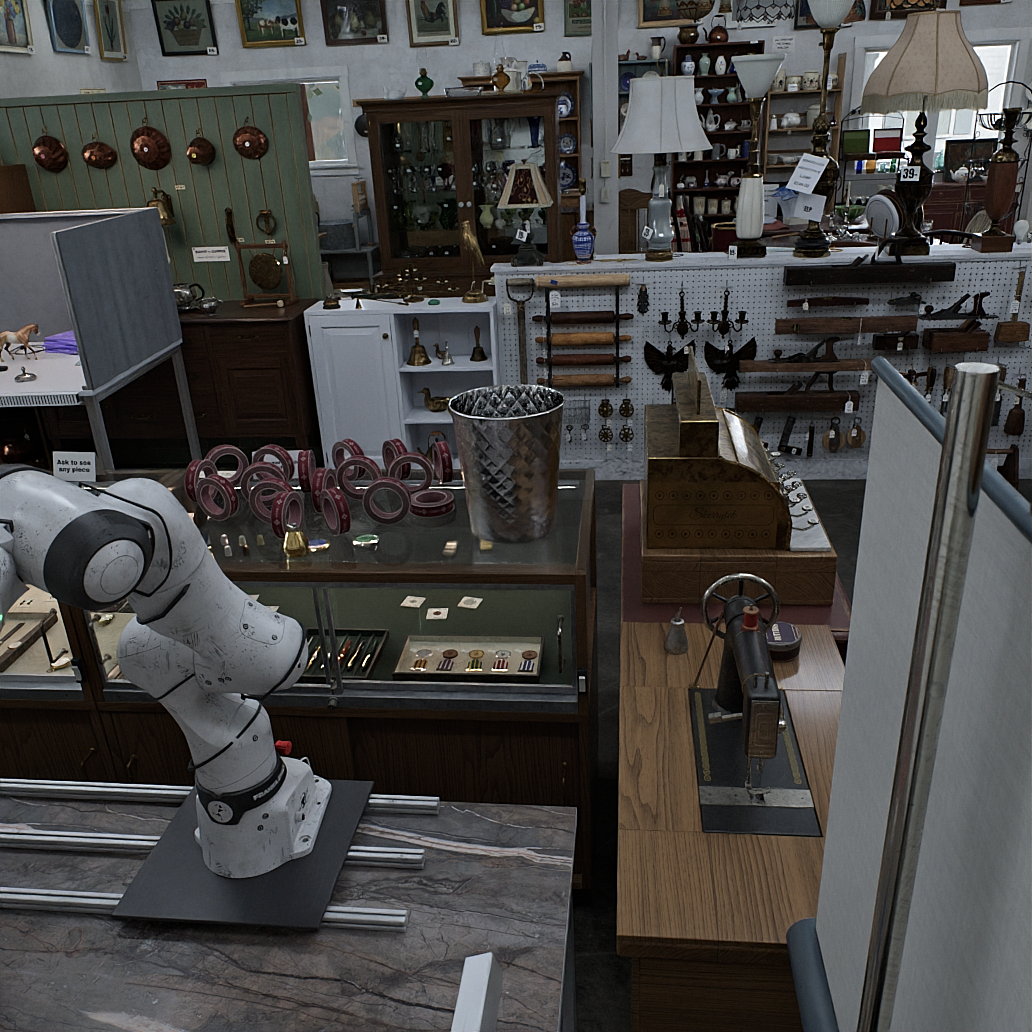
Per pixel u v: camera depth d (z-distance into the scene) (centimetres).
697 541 201.8
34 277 430.7
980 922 59.0
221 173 457.7
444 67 969.0
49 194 470.7
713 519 199.3
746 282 426.9
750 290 428.2
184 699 123.1
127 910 127.9
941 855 66.3
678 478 196.4
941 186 921.0
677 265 425.8
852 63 929.4
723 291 429.6
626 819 140.2
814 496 442.3
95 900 130.6
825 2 379.2
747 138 963.9
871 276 410.7
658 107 396.1
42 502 93.2
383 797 147.6
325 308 446.2
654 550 203.0
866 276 411.0
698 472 195.4
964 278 416.5
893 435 78.4
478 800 211.0
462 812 146.6
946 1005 65.2
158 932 127.5
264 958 122.8
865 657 87.5
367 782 150.1
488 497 190.1
